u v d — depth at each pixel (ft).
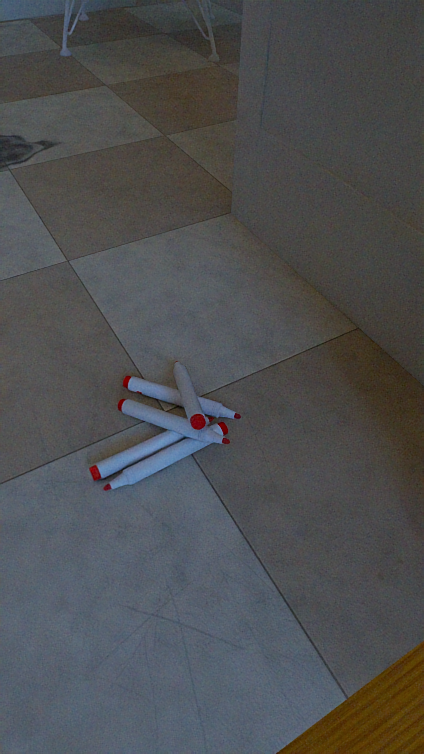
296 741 1.089
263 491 1.492
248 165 2.238
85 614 1.255
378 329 1.878
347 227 1.823
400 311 1.744
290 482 1.513
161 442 1.547
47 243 2.335
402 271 1.669
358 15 1.475
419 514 1.450
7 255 2.266
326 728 1.103
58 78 3.784
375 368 1.834
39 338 1.912
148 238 2.376
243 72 2.027
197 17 4.984
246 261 2.265
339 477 1.527
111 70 3.921
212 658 1.194
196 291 2.116
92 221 2.467
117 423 1.650
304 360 1.856
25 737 1.088
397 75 1.434
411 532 1.413
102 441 1.602
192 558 1.354
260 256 2.293
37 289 2.108
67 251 2.295
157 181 2.748
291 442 1.610
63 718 1.111
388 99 1.489
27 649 1.201
